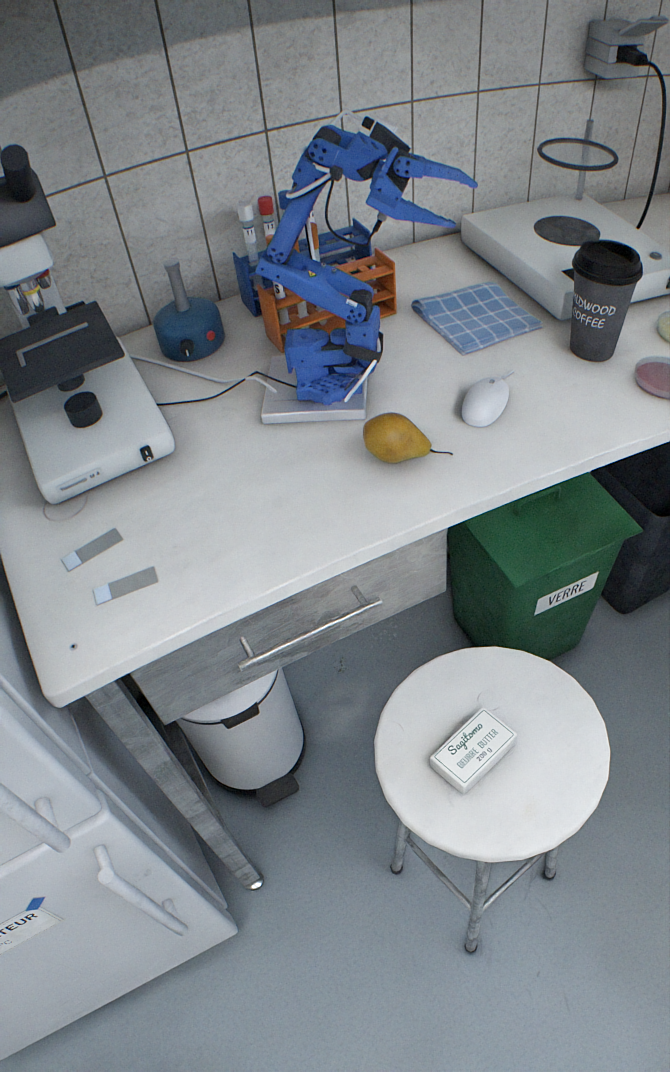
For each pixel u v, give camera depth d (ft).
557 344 3.267
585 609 5.487
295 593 2.664
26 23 1.918
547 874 5.131
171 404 2.998
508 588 4.738
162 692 2.933
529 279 3.315
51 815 2.462
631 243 3.417
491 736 3.275
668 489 5.807
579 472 2.965
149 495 2.767
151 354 3.180
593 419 3.031
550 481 2.915
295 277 2.497
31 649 2.443
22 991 3.695
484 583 5.068
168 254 3.048
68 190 2.547
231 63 2.437
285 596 2.644
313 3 2.363
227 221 3.061
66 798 2.573
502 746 3.256
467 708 3.447
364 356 2.809
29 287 2.155
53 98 2.203
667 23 2.777
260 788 5.281
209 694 3.125
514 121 3.287
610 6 2.888
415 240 3.675
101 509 2.733
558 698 3.488
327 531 2.697
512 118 3.266
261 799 5.246
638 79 3.337
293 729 5.170
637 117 3.561
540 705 3.468
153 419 2.735
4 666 2.275
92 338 2.431
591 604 5.466
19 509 2.734
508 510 4.787
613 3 2.878
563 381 3.140
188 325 3.000
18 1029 4.098
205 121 2.601
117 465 2.708
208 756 4.890
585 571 4.934
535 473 2.866
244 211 2.867
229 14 2.256
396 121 3.018
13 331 2.927
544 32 2.898
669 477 5.723
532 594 4.812
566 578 4.874
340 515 2.734
